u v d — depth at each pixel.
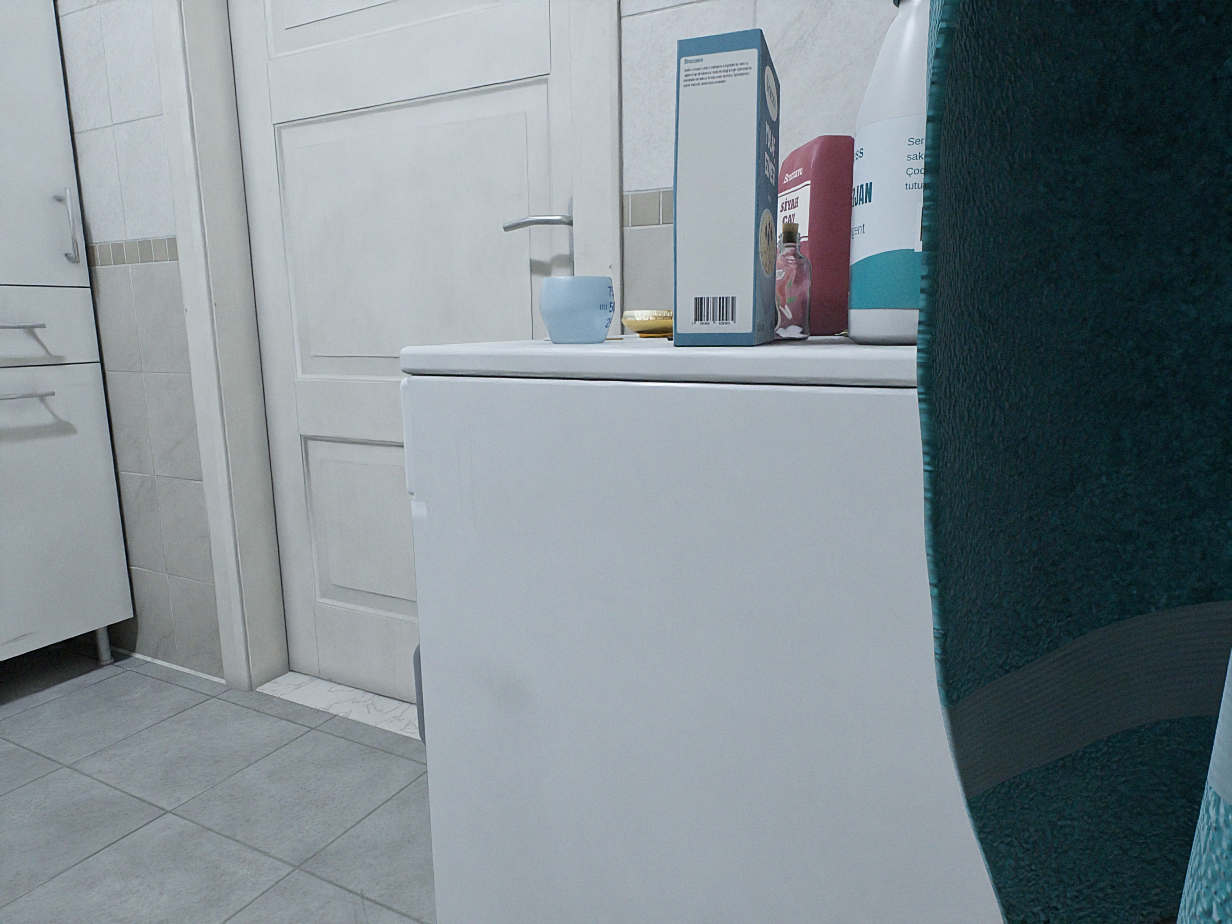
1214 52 0.231
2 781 1.557
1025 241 0.248
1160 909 0.288
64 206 1.866
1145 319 0.254
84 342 1.928
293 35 1.672
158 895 1.240
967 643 0.257
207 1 1.690
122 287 1.898
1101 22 0.239
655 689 0.620
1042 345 0.255
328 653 1.941
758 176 0.548
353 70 1.604
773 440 0.541
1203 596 0.263
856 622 0.536
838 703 0.551
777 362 0.531
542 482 0.637
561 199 1.433
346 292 1.718
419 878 1.269
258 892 1.243
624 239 1.268
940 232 0.211
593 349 0.598
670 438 0.577
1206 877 0.167
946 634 0.249
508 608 0.675
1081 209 0.250
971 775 0.270
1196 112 0.236
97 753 1.654
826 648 0.549
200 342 1.777
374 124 1.614
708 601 0.585
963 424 0.241
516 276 1.509
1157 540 0.266
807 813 0.577
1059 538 0.270
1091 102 0.244
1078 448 0.265
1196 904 0.170
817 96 1.096
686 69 0.550
